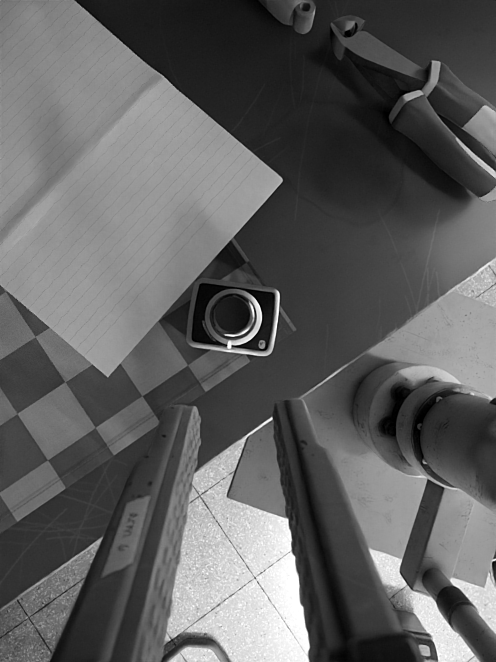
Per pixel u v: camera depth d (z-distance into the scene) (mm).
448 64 219
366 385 344
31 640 953
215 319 167
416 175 213
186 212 201
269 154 209
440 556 266
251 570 997
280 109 211
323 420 356
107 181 200
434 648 901
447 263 210
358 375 361
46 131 200
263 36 213
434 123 193
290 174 209
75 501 190
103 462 192
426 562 265
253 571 997
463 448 208
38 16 204
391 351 365
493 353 371
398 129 211
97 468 191
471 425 210
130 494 56
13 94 200
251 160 206
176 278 198
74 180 198
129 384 194
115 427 192
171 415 79
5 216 195
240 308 169
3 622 953
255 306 181
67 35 204
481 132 206
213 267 200
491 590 1030
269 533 1006
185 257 199
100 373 193
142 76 206
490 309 374
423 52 219
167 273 198
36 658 951
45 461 188
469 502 270
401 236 210
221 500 1005
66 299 194
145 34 210
